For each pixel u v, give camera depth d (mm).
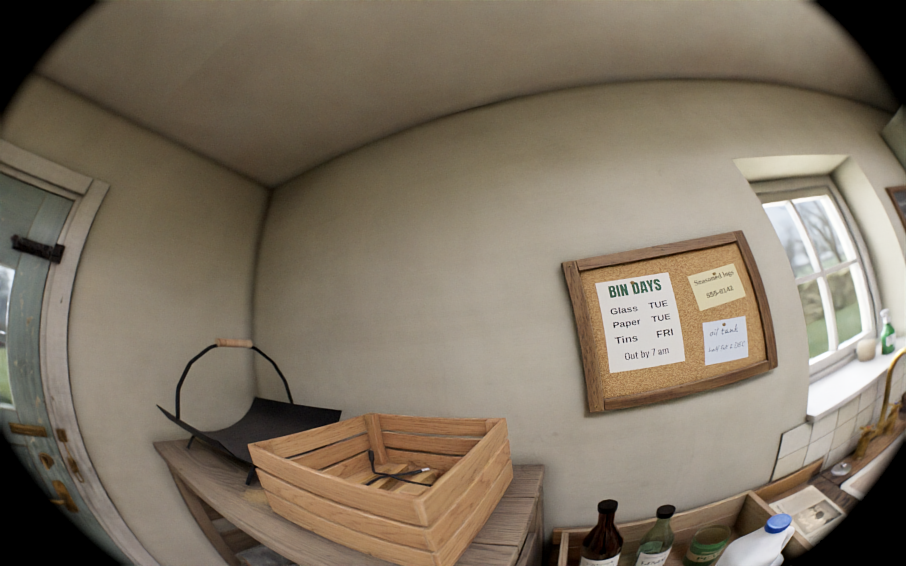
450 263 635
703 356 383
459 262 628
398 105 726
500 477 337
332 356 682
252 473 315
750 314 361
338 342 687
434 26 433
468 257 624
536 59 557
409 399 576
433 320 611
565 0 326
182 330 597
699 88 502
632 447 383
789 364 291
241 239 888
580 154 596
